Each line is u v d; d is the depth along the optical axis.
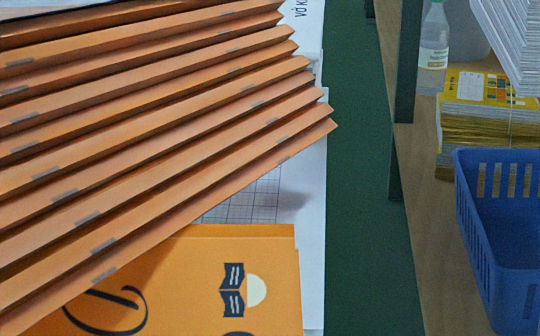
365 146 2.186
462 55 2.242
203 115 0.305
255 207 0.388
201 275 0.260
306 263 0.354
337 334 1.509
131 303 0.249
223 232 0.272
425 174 1.688
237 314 0.252
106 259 0.232
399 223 1.866
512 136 1.644
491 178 1.540
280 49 0.377
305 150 0.429
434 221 1.532
